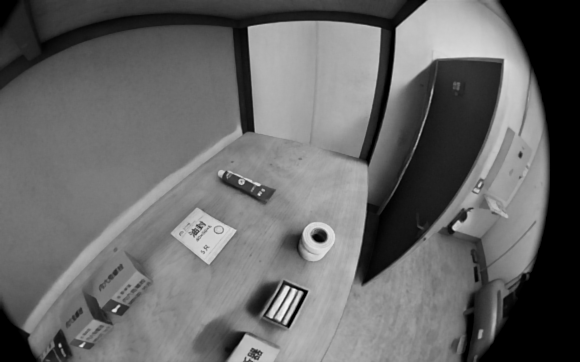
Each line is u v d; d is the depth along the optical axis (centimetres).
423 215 72.7
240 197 40.1
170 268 25.3
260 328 17.3
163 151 39.3
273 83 79.9
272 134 95.7
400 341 57.4
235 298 21.5
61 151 16.3
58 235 15.7
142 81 28.3
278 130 101.9
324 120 172.4
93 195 24.2
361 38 103.5
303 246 25.6
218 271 25.5
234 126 63.1
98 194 25.3
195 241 29.4
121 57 21.7
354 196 37.4
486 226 69.9
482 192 73.4
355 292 119.0
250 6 30.4
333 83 144.6
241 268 26.0
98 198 25.4
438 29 49.7
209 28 37.1
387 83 33.6
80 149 20.1
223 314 19.2
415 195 96.5
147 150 35.0
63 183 17.4
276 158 52.8
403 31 75.5
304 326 16.9
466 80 33.0
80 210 21.3
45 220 13.1
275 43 69.6
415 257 126.9
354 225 30.8
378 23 25.1
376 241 152.7
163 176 41.2
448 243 118.6
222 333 16.5
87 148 21.5
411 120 115.7
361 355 63.1
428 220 64.0
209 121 51.0
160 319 17.0
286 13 36.0
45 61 7.5
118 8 12.7
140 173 34.6
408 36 75.3
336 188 40.3
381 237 142.2
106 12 11.7
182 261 26.7
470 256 80.8
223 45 44.3
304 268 25.1
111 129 25.5
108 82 21.5
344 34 109.8
